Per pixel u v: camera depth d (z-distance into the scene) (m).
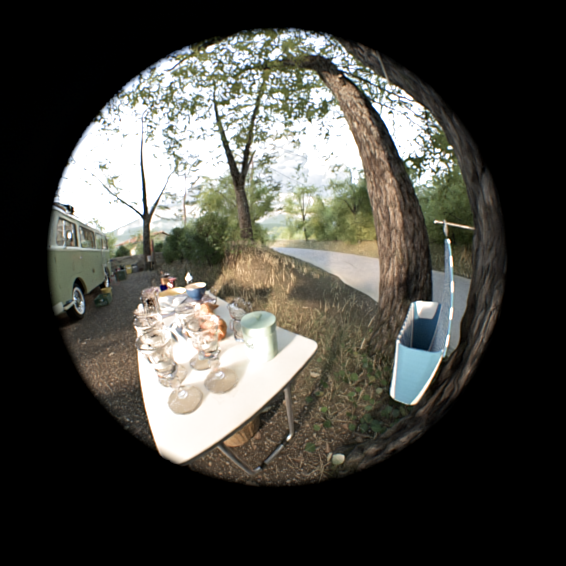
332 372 0.819
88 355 0.586
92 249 1.836
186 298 0.763
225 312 0.611
